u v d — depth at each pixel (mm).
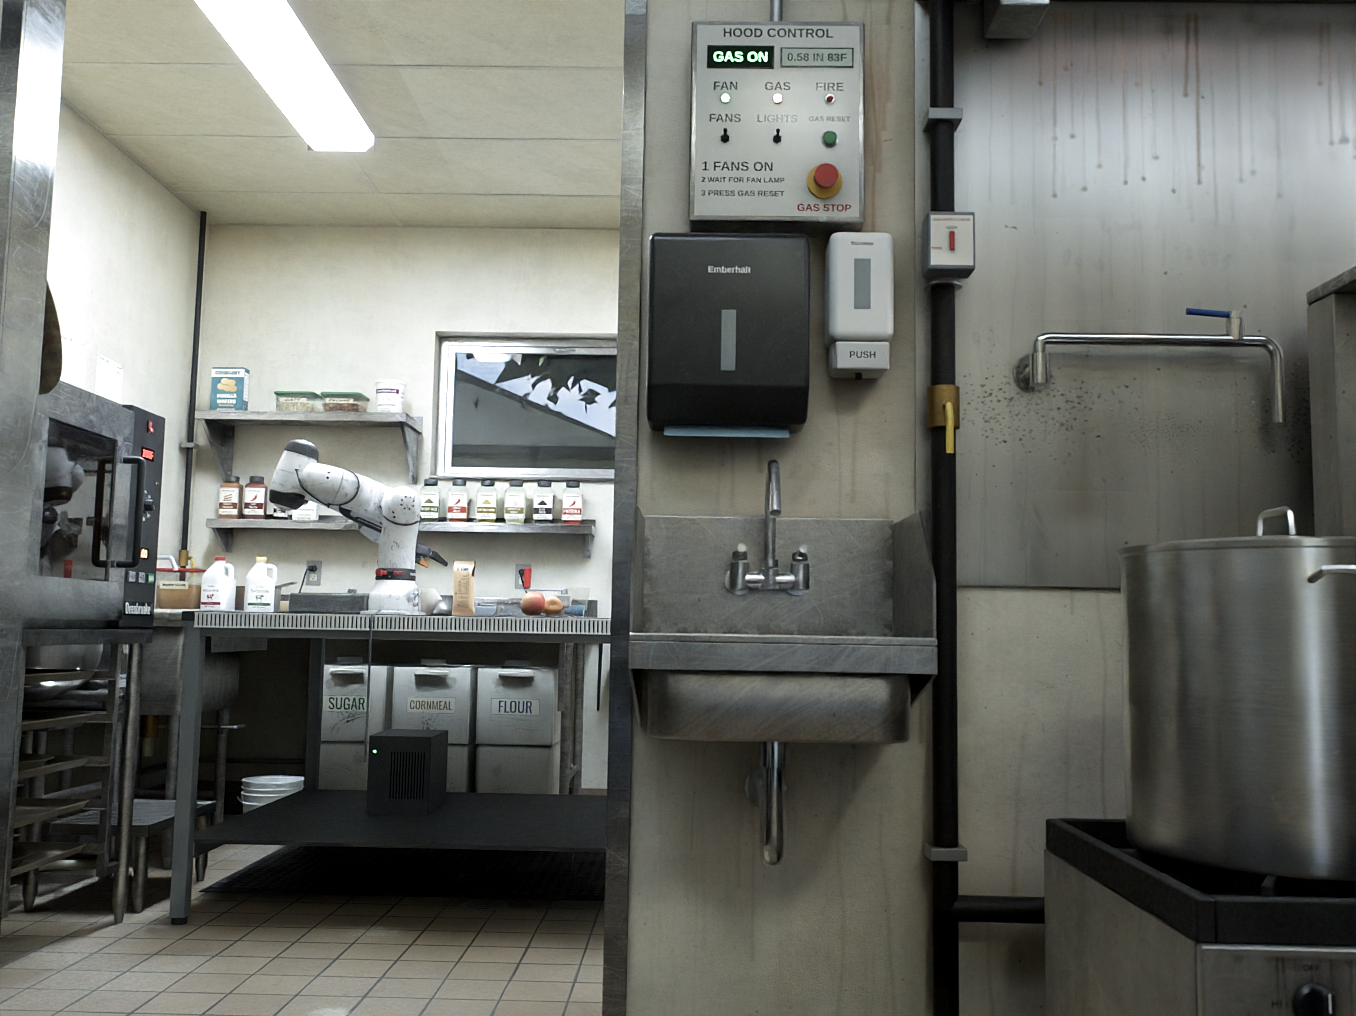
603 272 5753
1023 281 2137
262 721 5573
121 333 4945
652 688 1746
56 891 3895
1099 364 2120
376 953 3227
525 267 5763
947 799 1994
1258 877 1771
